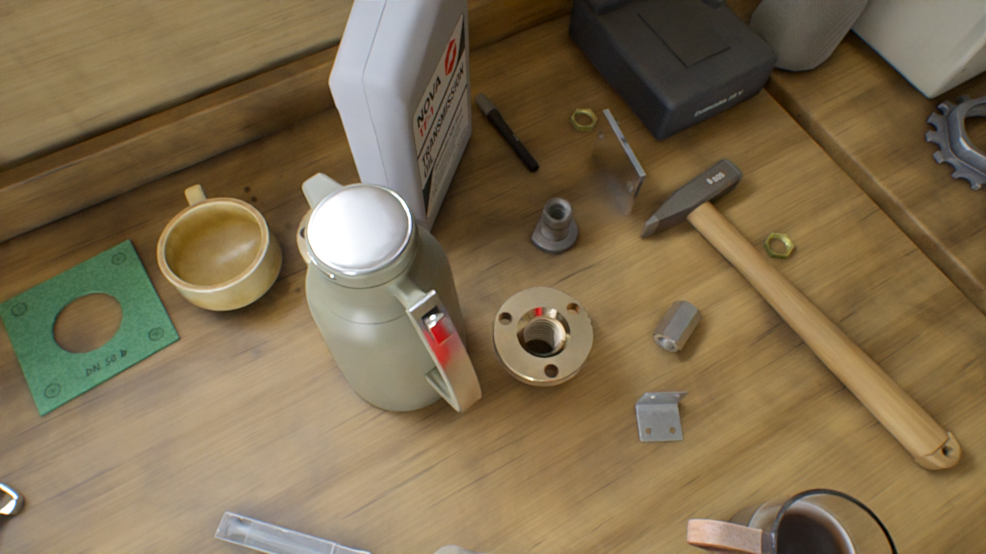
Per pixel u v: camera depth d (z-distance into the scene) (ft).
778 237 1.950
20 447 1.634
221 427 1.668
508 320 1.820
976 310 1.869
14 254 1.875
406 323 1.225
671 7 2.097
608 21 2.079
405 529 1.569
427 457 1.646
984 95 2.236
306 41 1.982
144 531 1.554
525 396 1.723
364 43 1.342
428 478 1.624
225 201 1.748
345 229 1.103
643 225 1.970
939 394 1.754
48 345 1.745
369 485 1.613
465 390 1.292
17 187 1.761
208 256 1.842
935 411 1.732
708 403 1.727
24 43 1.558
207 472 1.617
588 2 2.069
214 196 1.979
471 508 1.594
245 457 1.636
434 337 1.110
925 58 2.104
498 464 1.643
